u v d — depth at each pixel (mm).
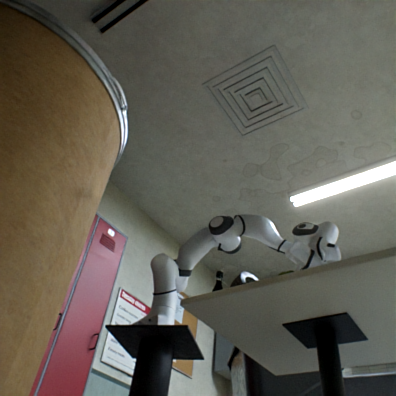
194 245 1823
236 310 1251
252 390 2133
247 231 1763
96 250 2553
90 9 2427
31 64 679
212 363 4034
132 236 3610
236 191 3552
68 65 750
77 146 711
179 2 2349
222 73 2670
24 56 677
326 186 3294
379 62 2520
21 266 538
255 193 3550
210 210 3787
